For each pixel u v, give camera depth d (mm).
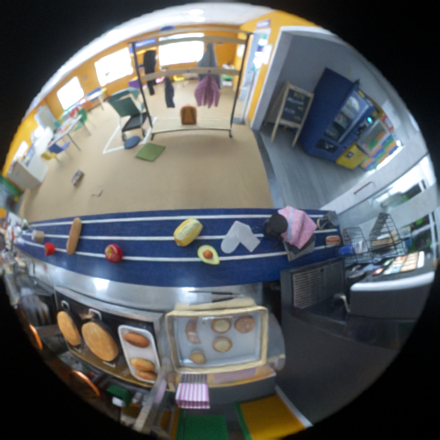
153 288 516
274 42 522
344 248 489
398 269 93
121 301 474
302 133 2037
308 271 423
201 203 1633
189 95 2585
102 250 515
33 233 342
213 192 1690
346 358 95
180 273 530
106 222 557
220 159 1865
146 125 2064
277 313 521
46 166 1527
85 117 1584
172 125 1822
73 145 1906
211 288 541
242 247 584
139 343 323
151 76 920
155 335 382
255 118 1948
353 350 91
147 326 389
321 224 615
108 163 1733
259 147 2029
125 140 1886
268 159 1959
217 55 2200
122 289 493
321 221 614
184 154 1849
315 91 1222
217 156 1880
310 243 552
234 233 594
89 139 1951
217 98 1354
